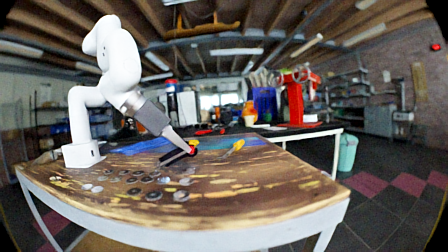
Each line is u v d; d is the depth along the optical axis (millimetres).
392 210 454
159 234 148
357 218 644
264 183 235
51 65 1980
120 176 279
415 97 1080
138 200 194
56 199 147
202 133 955
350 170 1410
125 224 148
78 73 2989
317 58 4754
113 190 216
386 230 341
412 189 424
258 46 3669
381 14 1055
